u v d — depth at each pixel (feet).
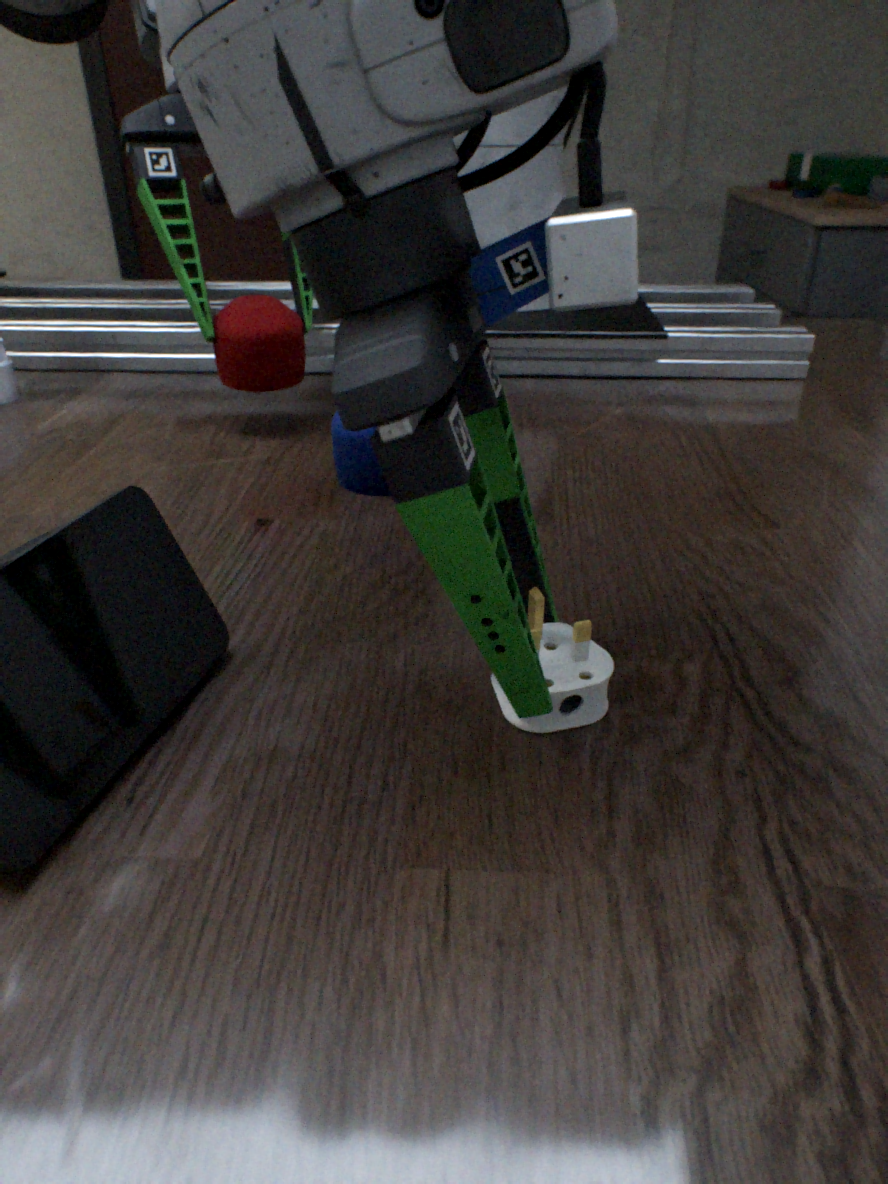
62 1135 0.686
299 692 1.201
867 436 2.105
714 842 0.955
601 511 1.727
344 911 0.875
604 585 1.463
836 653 1.280
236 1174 0.661
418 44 0.741
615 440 2.088
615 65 6.989
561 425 2.186
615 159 7.340
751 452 2.013
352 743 1.105
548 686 1.104
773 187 6.998
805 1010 0.778
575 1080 0.723
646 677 1.229
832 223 5.524
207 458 1.994
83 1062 0.739
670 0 6.758
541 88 0.827
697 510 1.729
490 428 1.113
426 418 0.848
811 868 0.922
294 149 0.775
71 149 7.386
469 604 0.966
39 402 2.374
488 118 0.939
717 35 6.870
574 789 1.029
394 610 1.394
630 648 1.294
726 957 0.826
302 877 0.914
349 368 0.811
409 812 0.997
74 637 1.025
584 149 0.806
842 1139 0.681
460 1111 0.701
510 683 1.048
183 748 1.098
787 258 6.007
